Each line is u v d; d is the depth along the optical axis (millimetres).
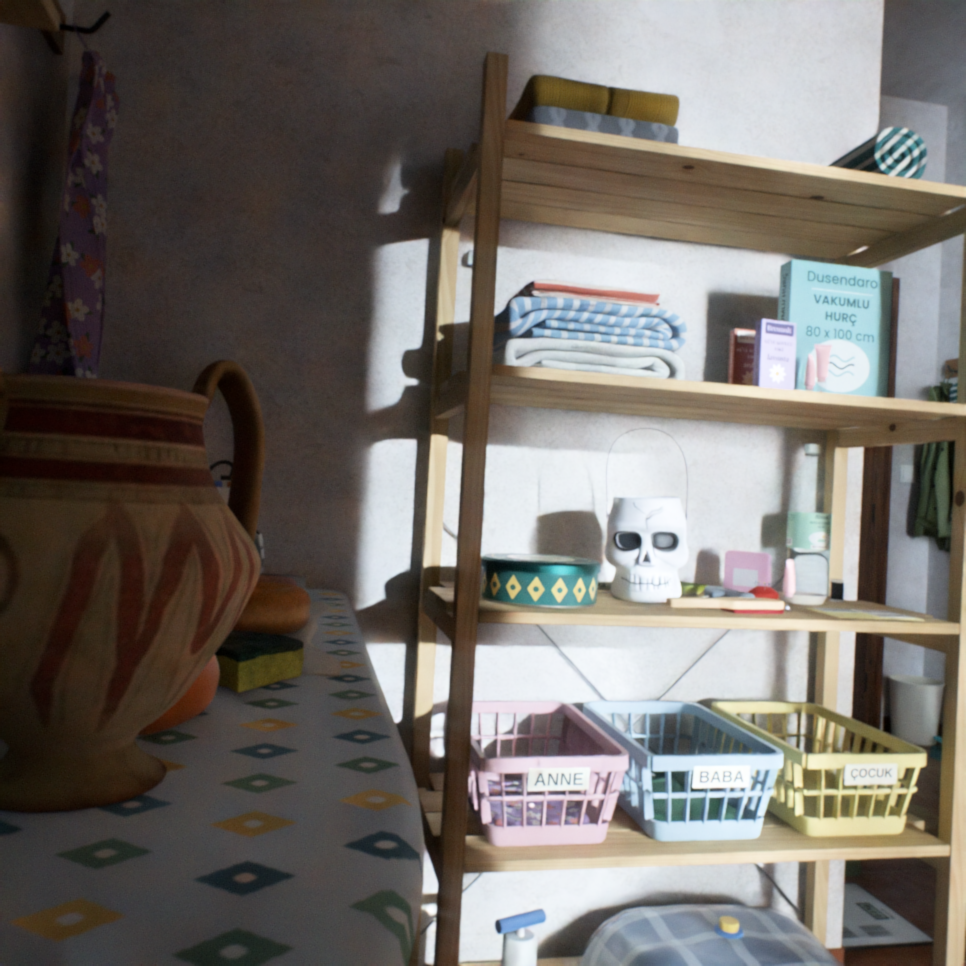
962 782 1483
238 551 377
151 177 1630
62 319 1420
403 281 1727
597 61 1818
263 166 1673
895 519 4170
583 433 1803
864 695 4128
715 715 1687
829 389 1658
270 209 1675
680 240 1853
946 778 1498
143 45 1629
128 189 1621
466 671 1304
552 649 1784
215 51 1656
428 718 1679
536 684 1776
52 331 1414
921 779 3421
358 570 1703
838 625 1438
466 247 1755
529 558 1455
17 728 344
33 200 1447
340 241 1702
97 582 323
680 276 1852
